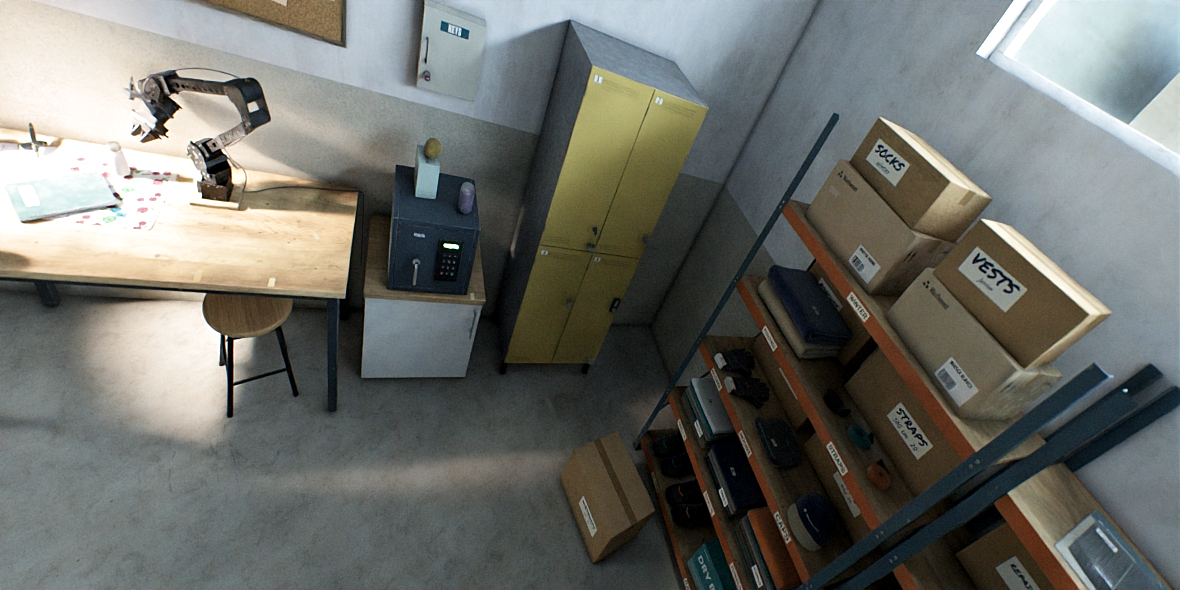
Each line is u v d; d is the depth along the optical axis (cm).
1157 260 132.7
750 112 275.7
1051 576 112.4
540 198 231.5
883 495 160.0
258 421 211.9
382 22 187.6
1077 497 135.9
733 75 256.3
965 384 135.7
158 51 170.4
